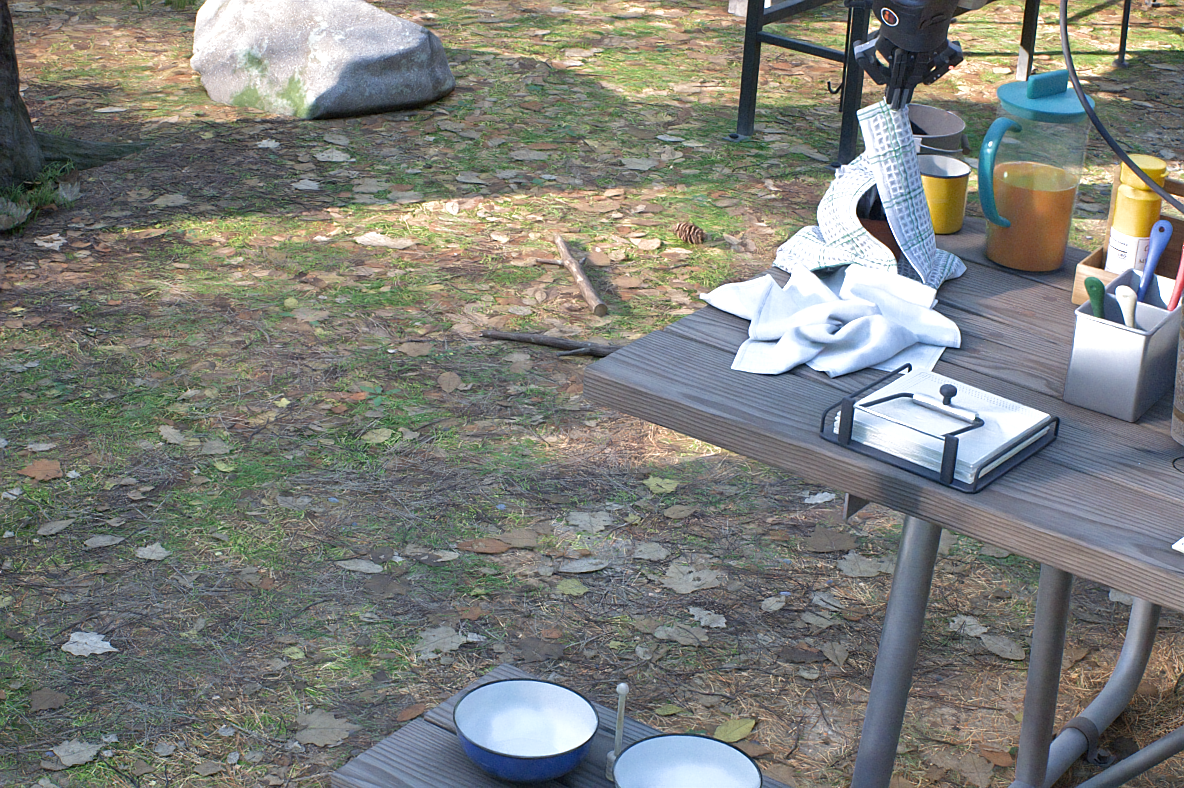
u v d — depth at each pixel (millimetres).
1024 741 3021
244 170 5126
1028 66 6103
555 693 2374
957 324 2631
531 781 2273
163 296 4461
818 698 3293
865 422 2321
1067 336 2619
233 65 5549
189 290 4494
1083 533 2186
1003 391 2471
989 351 2567
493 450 3950
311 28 5505
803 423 2370
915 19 2452
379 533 3662
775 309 2585
